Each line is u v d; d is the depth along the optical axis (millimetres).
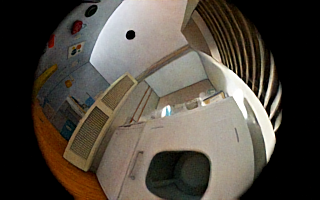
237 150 122
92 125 776
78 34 555
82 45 978
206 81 1584
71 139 452
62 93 1048
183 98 1759
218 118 289
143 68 1908
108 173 425
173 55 1163
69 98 1011
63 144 471
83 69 1748
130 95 1631
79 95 1575
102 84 2361
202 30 210
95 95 2063
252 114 182
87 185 197
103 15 624
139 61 1779
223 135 200
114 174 390
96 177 452
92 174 457
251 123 191
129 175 268
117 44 1477
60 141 440
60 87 981
